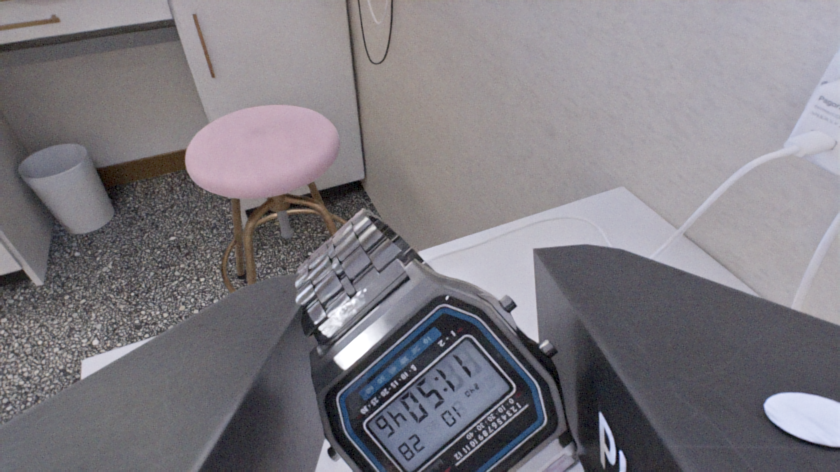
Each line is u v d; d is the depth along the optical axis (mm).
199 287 1455
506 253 474
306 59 1357
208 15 1193
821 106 297
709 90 424
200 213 1707
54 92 1578
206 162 995
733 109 409
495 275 453
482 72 772
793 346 53
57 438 53
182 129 1817
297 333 77
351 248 82
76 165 1651
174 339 74
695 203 471
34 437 54
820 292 386
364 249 80
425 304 69
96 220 1635
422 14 915
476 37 759
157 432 51
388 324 70
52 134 1651
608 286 73
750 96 393
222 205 1738
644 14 463
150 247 1585
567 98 601
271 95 1380
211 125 1105
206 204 1743
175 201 1758
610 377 54
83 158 1630
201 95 1320
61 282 1478
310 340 84
